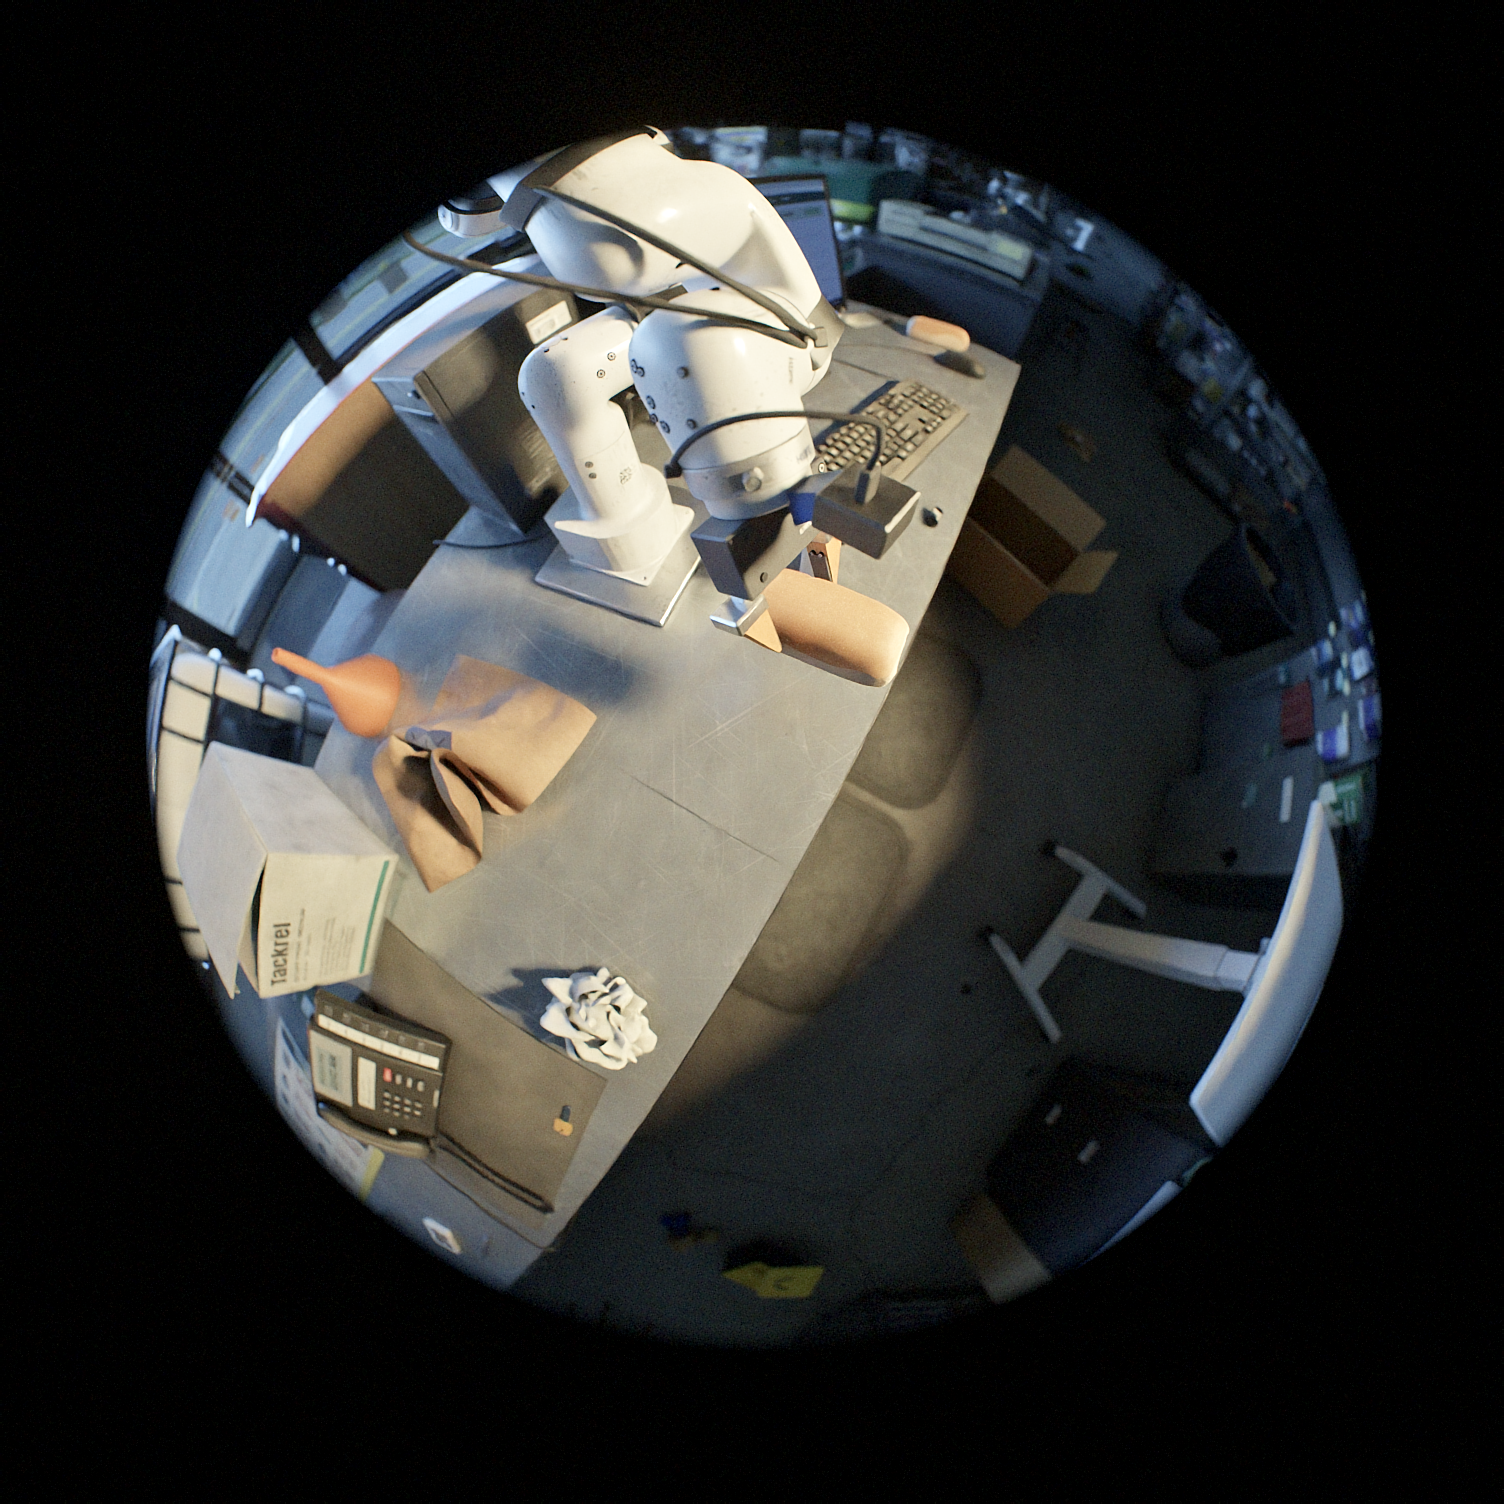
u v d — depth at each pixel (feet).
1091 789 4.661
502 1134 1.104
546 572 1.634
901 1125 3.737
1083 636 5.165
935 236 2.581
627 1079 1.214
